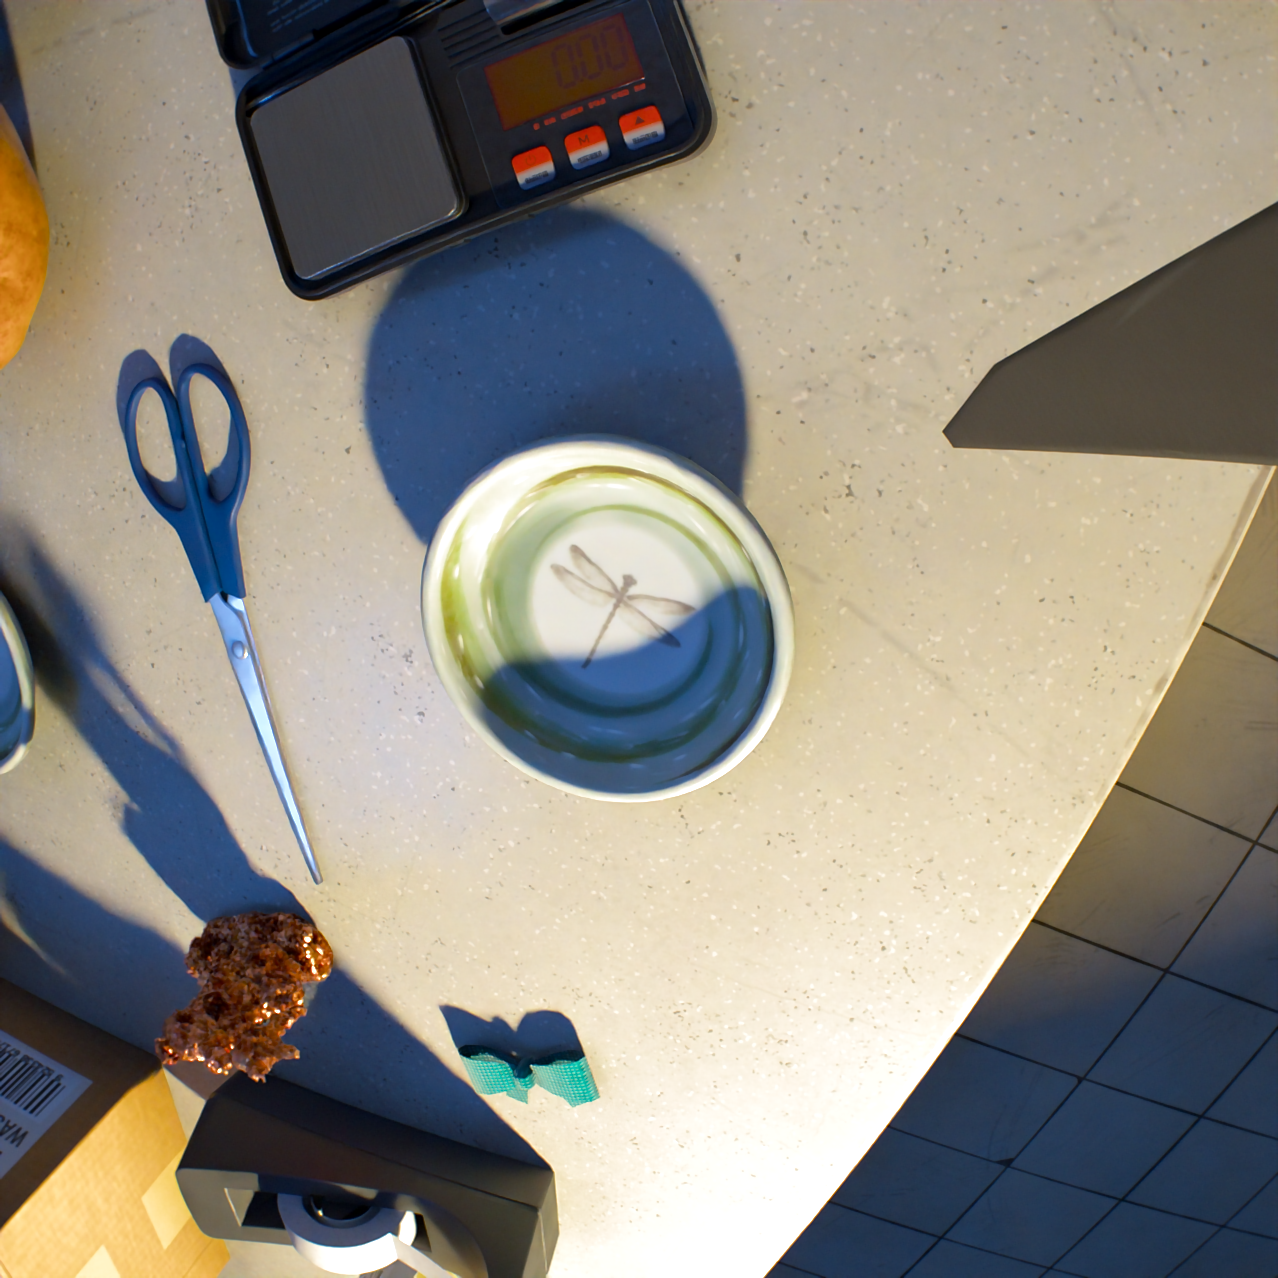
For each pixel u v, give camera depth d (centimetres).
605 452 24.2
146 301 28.7
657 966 32.2
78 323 29.7
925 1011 30.1
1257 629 97.9
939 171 21.9
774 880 29.8
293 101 23.4
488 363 26.6
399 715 31.4
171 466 30.6
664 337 25.1
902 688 26.7
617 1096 34.9
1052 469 23.7
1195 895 110.1
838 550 25.9
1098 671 25.0
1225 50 18.7
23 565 34.1
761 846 29.5
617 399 26.0
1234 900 108.9
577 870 31.6
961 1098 129.6
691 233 24.0
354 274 25.2
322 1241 34.4
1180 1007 115.8
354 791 33.0
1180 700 103.0
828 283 23.6
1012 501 24.2
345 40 23.1
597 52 21.8
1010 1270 140.5
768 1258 36.5
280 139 23.9
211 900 37.2
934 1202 138.4
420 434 27.8
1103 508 23.6
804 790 28.5
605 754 28.1
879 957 29.8
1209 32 18.7
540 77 22.4
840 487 25.3
